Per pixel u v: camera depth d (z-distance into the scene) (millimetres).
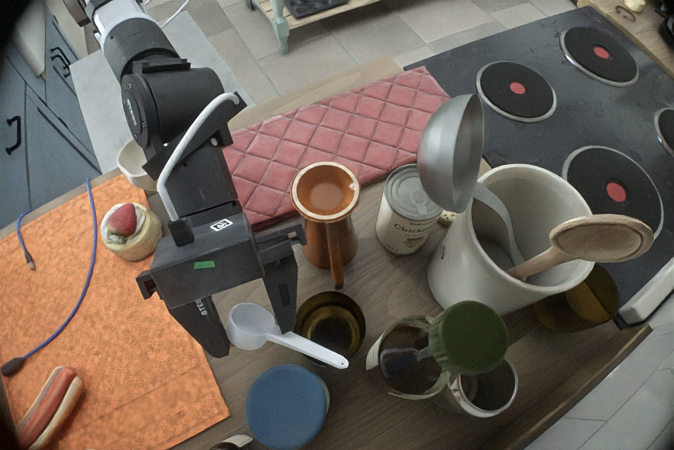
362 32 2063
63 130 1091
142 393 393
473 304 156
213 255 210
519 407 396
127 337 420
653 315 418
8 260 458
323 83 610
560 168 552
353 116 556
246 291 452
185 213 267
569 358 420
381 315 442
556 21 727
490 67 637
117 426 375
